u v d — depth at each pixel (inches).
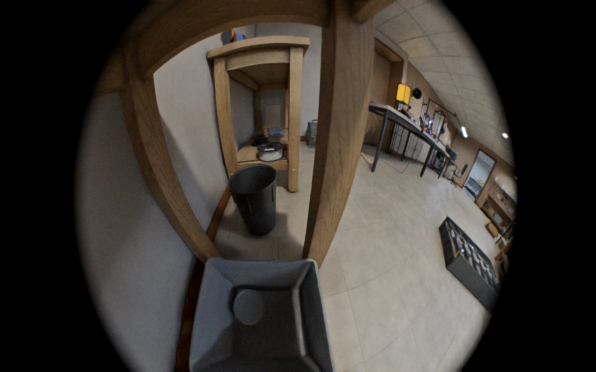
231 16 1.99
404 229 24.16
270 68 26.99
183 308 8.13
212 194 23.03
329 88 5.13
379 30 25.61
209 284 9.46
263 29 31.39
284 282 14.61
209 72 14.05
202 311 6.75
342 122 5.87
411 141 77.25
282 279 13.98
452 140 72.99
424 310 8.02
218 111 19.61
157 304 4.32
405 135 74.07
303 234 24.86
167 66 4.47
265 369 5.54
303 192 35.41
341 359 7.63
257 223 21.44
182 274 10.38
